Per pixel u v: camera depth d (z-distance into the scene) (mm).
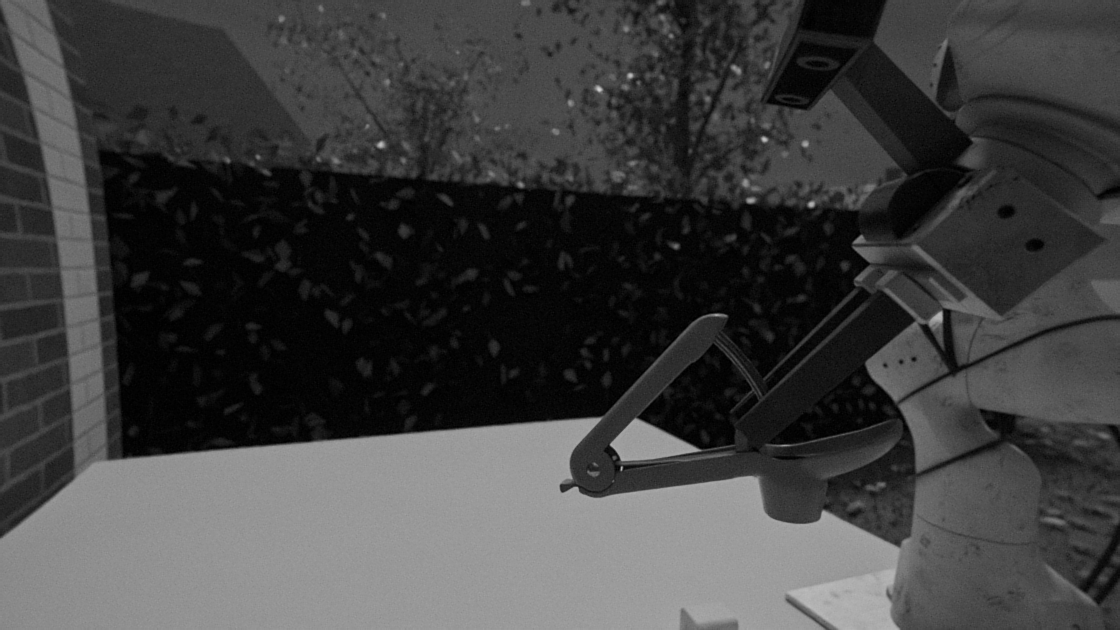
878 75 290
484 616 765
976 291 262
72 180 1404
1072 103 254
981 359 668
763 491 329
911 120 290
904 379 732
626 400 354
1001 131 281
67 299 1341
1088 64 231
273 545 939
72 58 1491
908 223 285
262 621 746
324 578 846
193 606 779
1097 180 266
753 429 323
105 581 844
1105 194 268
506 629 739
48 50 1387
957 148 289
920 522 738
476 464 1328
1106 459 4050
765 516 1096
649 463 355
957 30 259
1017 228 256
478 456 1382
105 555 913
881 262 335
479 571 874
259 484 1187
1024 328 649
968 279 262
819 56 267
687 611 710
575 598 811
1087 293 649
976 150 284
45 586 845
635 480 354
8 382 1123
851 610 788
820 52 264
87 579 852
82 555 917
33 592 835
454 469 1293
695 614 705
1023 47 242
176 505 1083
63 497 1127
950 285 265
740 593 836
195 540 953
